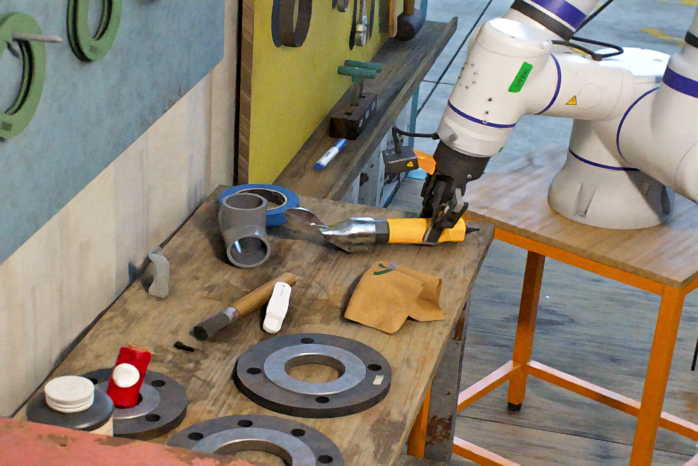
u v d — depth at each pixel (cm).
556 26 224.9
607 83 216.7
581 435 305.2
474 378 322.7
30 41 159.3
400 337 201.5
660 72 241.5
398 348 198.9
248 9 240.3
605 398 295.9
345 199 350.9
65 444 140.2
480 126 212.0
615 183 248.4
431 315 207.1
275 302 204.6
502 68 207.5
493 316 347.7
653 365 244.0
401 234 223.0
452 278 217.6
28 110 161.9
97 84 183.2
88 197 198.8
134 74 194.5
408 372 193.6
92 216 200.7
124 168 204.0
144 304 206.1
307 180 273.8
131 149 205.2
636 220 249.9
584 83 214.7
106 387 183.8
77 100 178.1
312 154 284.7
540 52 207.2
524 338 302.3
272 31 252.7
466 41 523.1
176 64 209.4
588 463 296.5
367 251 223.3
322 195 268.3
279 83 263.1
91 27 178.2
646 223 250.9
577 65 214.9
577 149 250.3
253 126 252.3
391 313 203.4
